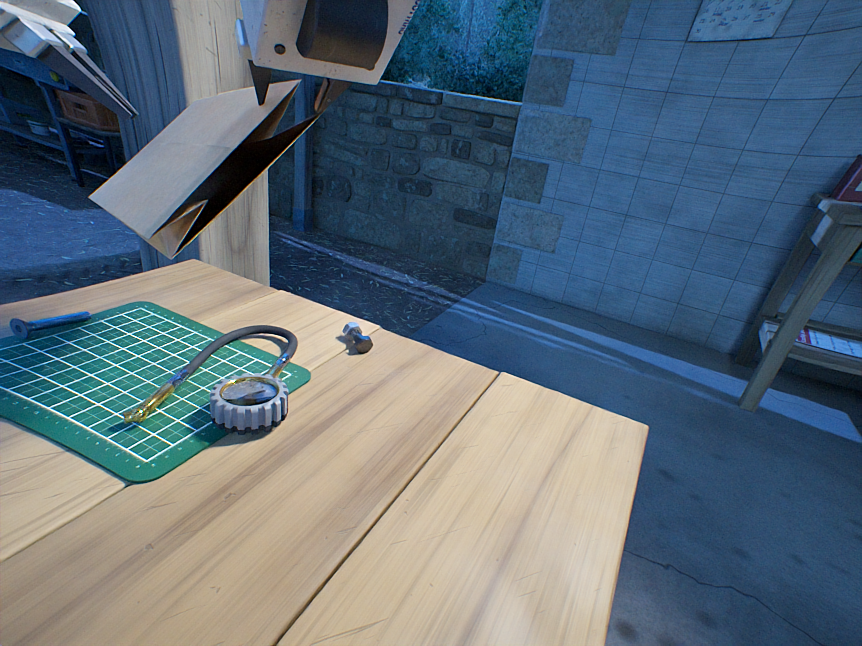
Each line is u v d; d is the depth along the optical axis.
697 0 2.292
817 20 2.185
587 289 2.948
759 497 1.725
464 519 0.427
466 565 0.387
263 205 1.040
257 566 0.363
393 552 0.388
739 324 2.650
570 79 2.602
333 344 0.659
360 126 3.259
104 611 0.329
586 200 2.775
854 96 2.206
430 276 3.178
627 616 1.257
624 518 0.454
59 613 0.329
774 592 1.404
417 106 3.034
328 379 0.586
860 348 2.193
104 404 0.491
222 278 0.797
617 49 2.467
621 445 0.550
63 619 0.326
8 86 4.683
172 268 0.805
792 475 1.862
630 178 2.638
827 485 1.846
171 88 0.826
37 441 0.445
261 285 0.794
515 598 0.368
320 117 3.374
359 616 0.340
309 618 0.335
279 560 0.370
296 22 0.277
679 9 2.324
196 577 0.350
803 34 2.205
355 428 0.514
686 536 1.517
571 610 0.366
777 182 2.373
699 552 1.471
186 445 0.456
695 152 2.469
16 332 0.573
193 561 0.361
